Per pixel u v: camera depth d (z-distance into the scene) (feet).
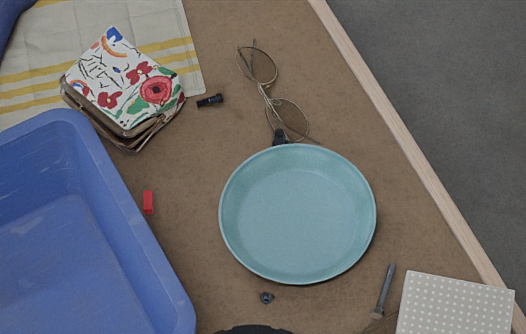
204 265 3.224
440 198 3.334
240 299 3.166
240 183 3.313
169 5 3.728
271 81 3.518
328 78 3.566
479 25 6.903
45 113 3.079
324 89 3.543
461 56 6.778
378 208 3.315
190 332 2.733
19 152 3.086
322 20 3.697
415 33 6.874
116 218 3.005
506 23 6.910
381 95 3.533
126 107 3.349
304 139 3.446
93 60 3.441
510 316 2.756
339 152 3.419
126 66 3.429
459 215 3.304
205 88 3.547
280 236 3.254
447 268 3.208
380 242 3.256
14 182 3.167
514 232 6.139
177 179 3.376
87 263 3.220
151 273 2.864
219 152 3.425
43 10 3.725
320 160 3.350
